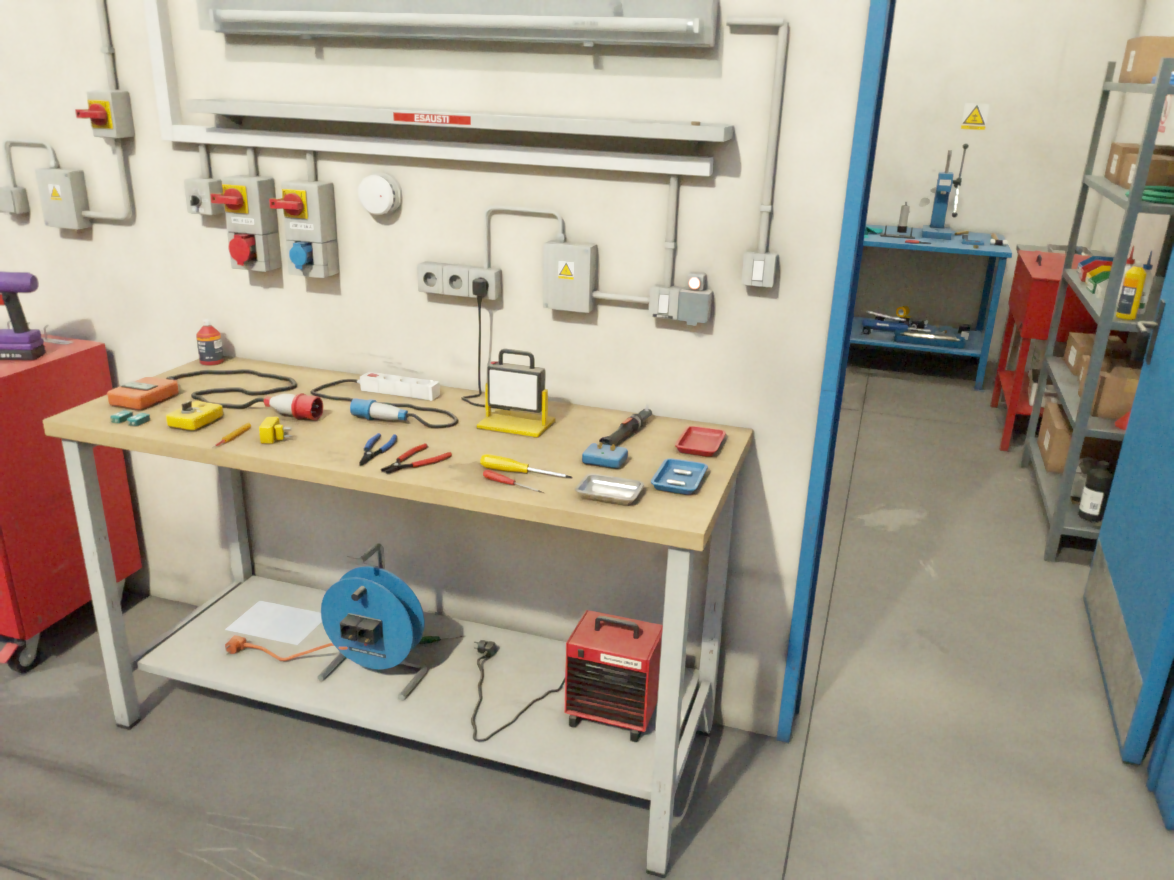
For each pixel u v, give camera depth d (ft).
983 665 9.775
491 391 7.457
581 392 8.025
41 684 9.005
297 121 7.971
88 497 7.604
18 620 8.814
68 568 9.281
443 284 7.912
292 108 7.547
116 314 9.297
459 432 7.384
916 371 19.348
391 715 7.831
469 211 7.772
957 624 10.489
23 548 8.742
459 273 7.830
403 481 6.502
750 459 7.761
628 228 7.408
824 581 11.280
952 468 14.640
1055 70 17.918
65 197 8.774
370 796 7.778
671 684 6.456
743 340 7.433
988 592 11.160
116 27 8.195
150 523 10.145
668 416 7.854
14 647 8.983
